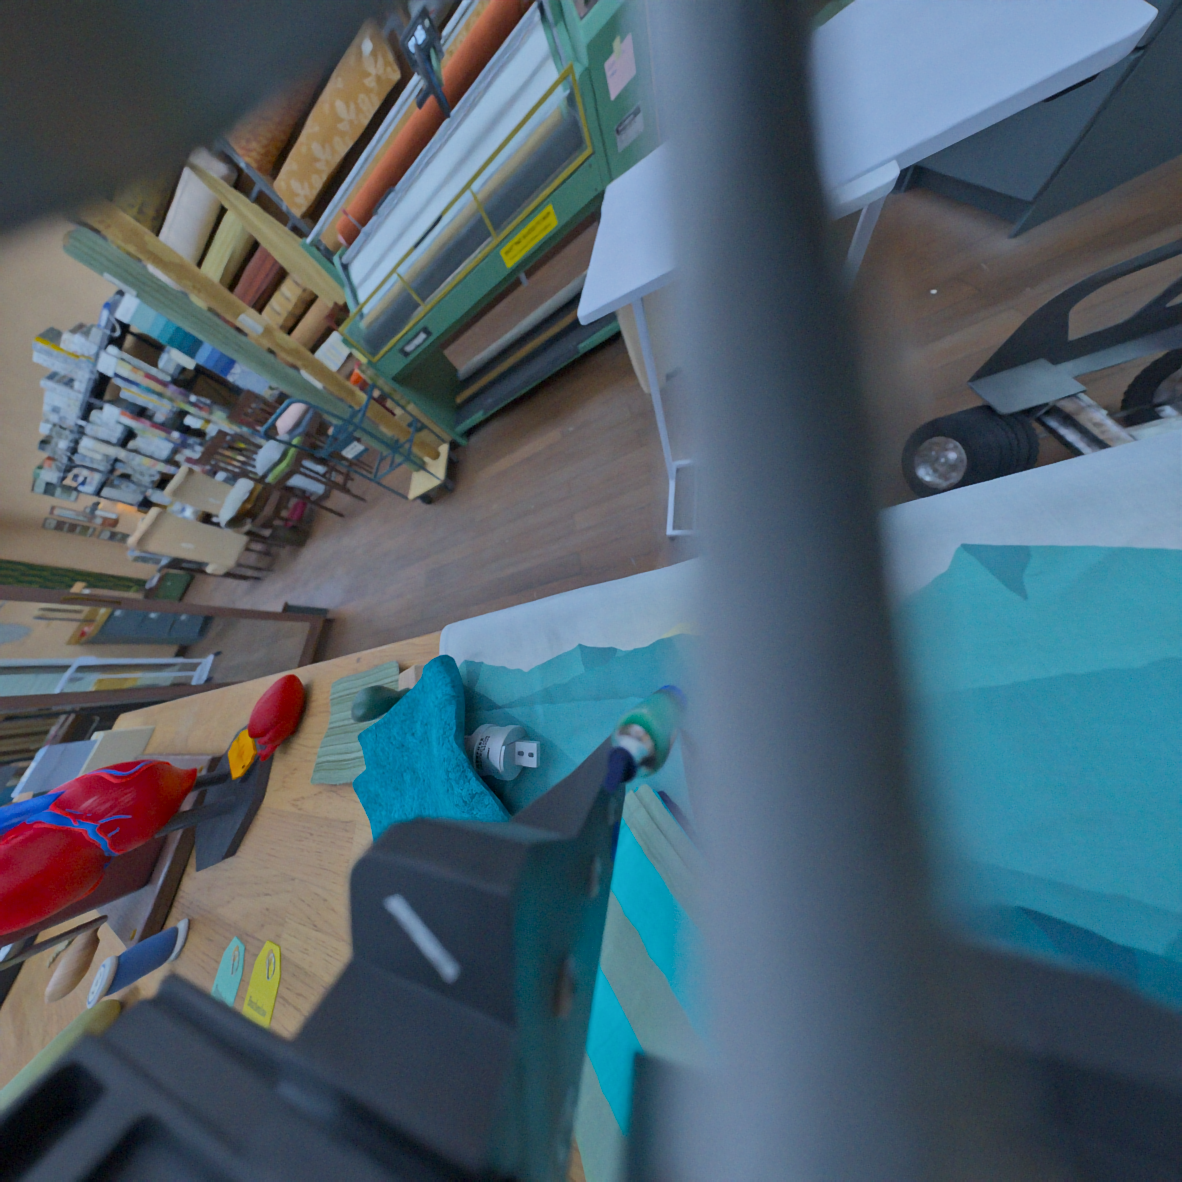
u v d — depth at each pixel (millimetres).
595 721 160
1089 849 81
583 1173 105
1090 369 558
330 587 2517
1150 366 602
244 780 306
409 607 1805
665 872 114
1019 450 572
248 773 308
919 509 124
